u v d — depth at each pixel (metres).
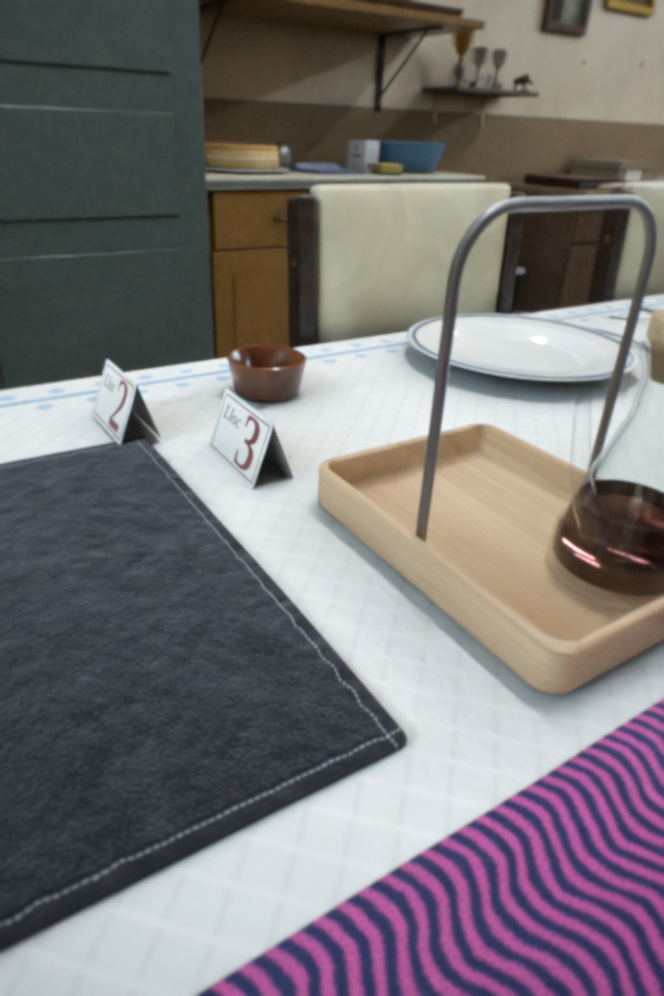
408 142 2.239
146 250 1.532
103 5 1.285
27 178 1.344
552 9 2.422
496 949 0.195
